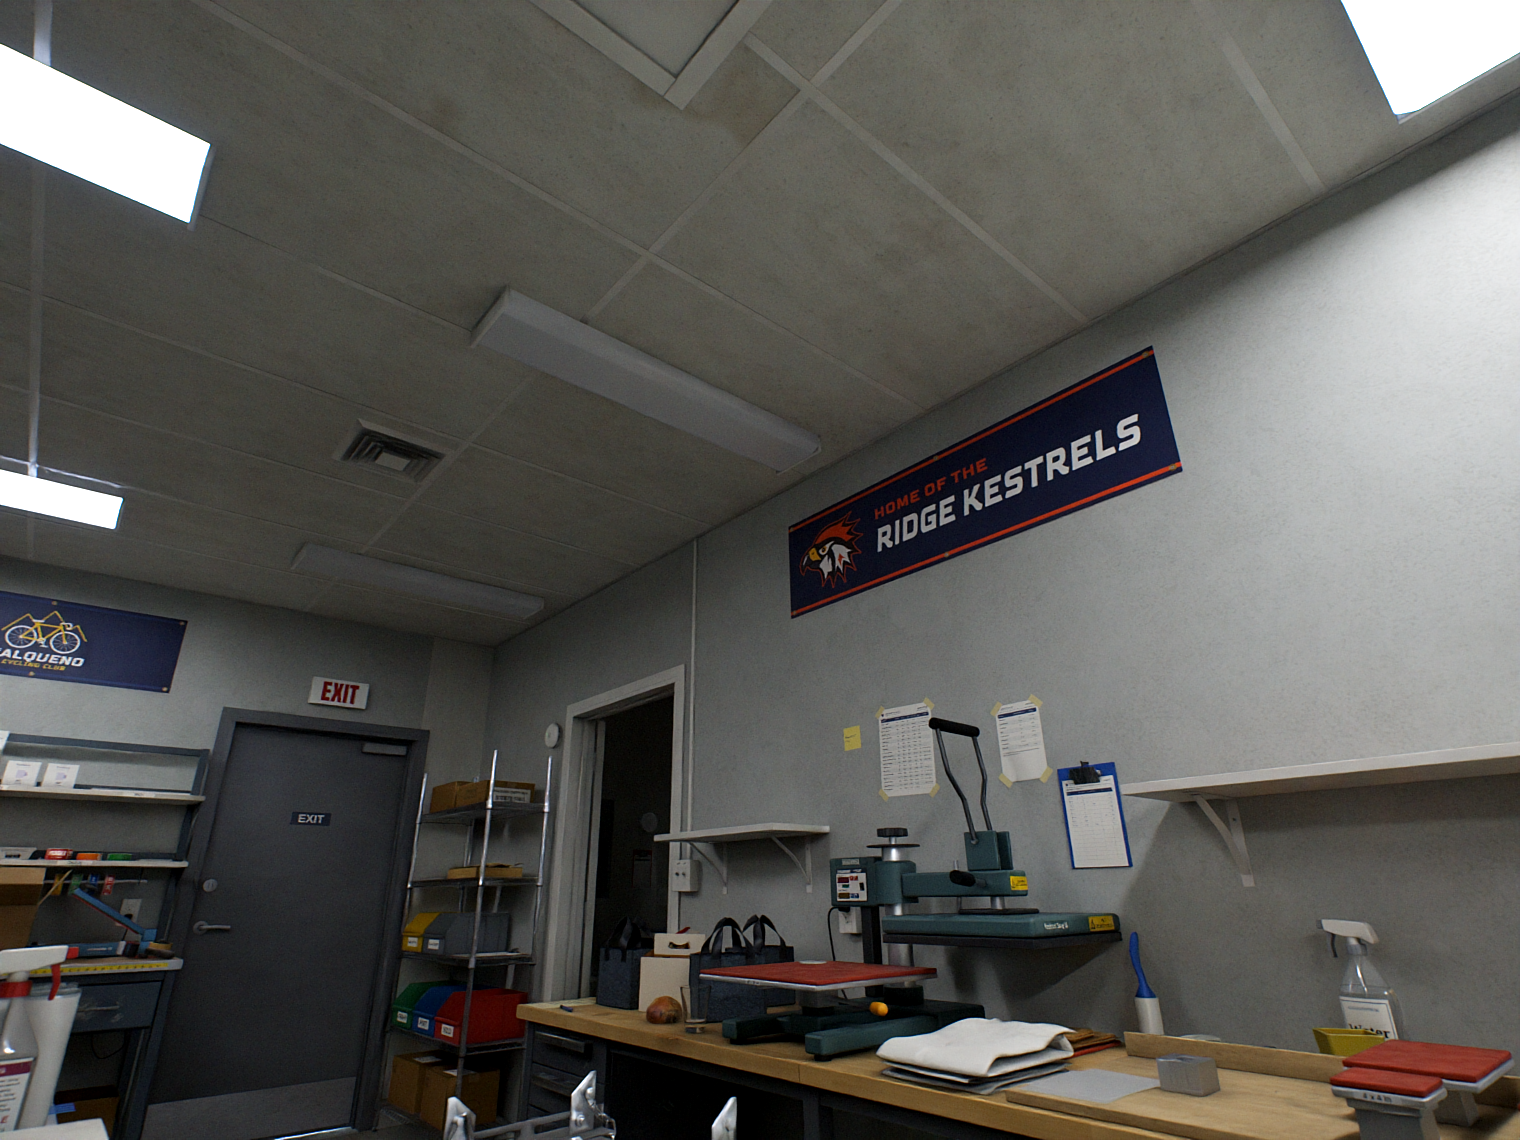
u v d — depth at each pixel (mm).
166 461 3065
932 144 1802
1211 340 2092
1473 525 1592
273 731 4494
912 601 2666
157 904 3889
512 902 4338
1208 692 1895
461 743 5073
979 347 2476
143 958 3405
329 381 2602
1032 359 2522
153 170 1766
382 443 2927
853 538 2953
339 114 1718
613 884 5472
